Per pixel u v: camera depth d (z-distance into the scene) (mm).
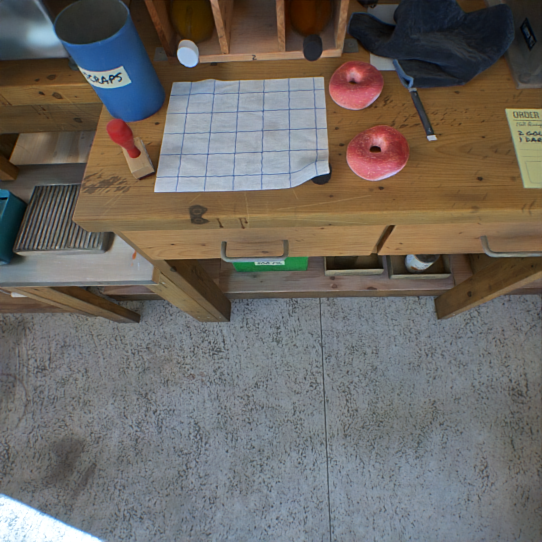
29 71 549
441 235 511
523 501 1036
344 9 463
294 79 514
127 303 1337
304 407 1165
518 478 1060
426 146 457
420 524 1026
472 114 474
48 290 853
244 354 1242
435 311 1272
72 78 538
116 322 1310
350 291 1180
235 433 1143
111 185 454
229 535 1036
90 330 1302
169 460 1121
